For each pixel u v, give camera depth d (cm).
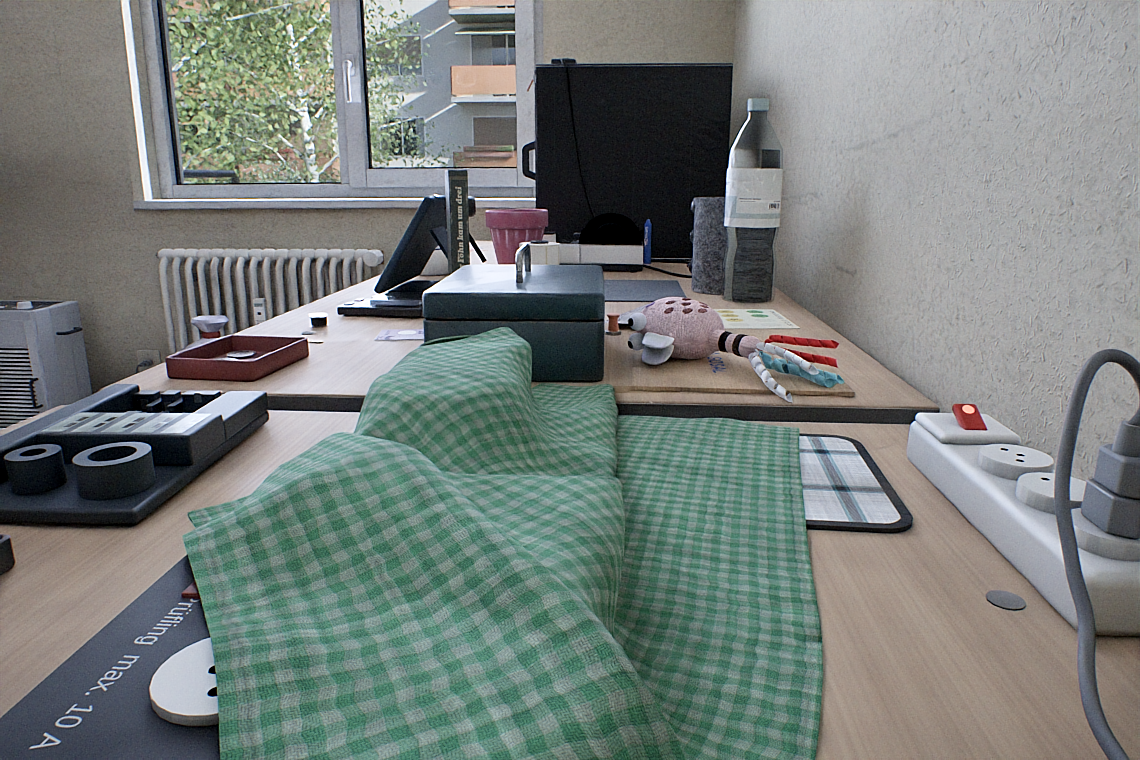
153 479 47.0
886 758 26.3
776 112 168.0
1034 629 33.9
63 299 270.9
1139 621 32.5
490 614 23.6
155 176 265.2
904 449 56.9
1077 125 55.4
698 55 235.8
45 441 49.8
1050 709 28.6
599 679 20.7
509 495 33.7
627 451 55.2
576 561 28.2
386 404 42.8
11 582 37.6
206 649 22.4
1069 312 56.3
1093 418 53.1
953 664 31.5
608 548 30.6
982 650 32.4
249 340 87.1
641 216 184.1
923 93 84.9
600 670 21.0
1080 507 37.8
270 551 27.6
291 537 28.2
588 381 75.2
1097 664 31.3
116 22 245.1
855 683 30.4
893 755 26.5
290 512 29.0
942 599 36.4
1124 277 49.9
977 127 71.6
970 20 73.1
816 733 27.4
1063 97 57.2
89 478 44.3
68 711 20.1
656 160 180.6
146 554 40.7
